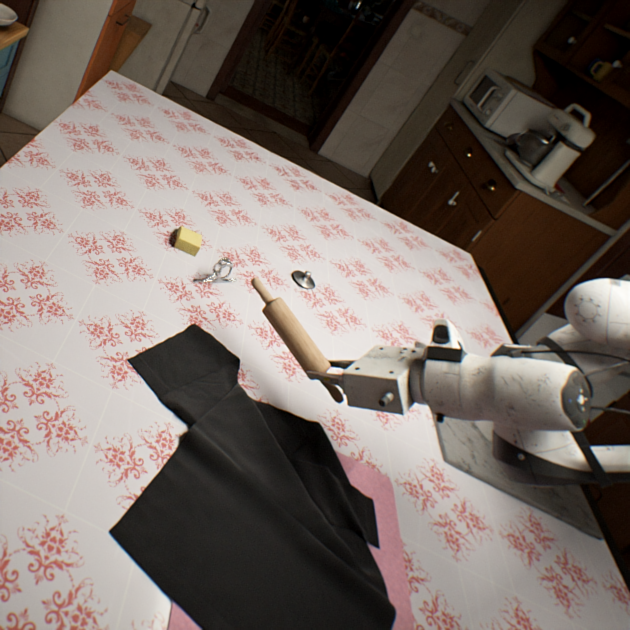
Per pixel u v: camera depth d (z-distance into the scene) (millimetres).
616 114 2996
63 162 1325
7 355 843
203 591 687
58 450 759
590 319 972
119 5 2805
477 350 1428
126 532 708
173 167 1531
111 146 1481
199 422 875
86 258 1090
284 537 788
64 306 968
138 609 647
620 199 2596
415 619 778
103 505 725
